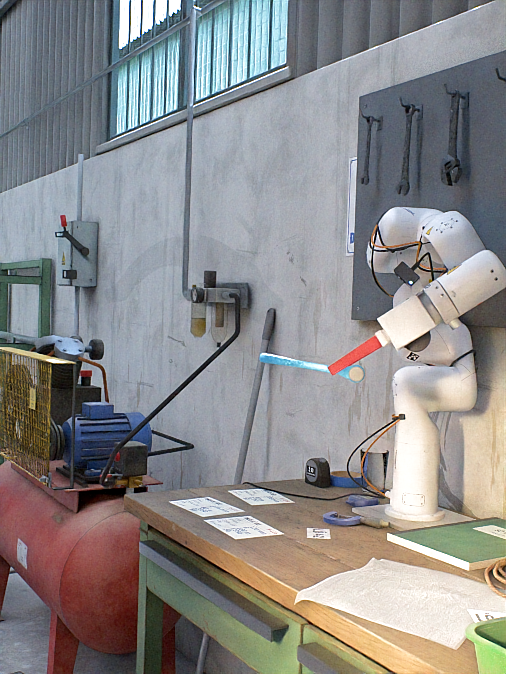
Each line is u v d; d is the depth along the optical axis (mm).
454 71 1916
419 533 1638
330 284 2360
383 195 2128
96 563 2533
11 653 3101
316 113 2429
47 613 3505
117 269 3754
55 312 4524
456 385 1760
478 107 1851
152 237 3426
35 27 4970
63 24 4475
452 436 1940
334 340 2340
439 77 1958
